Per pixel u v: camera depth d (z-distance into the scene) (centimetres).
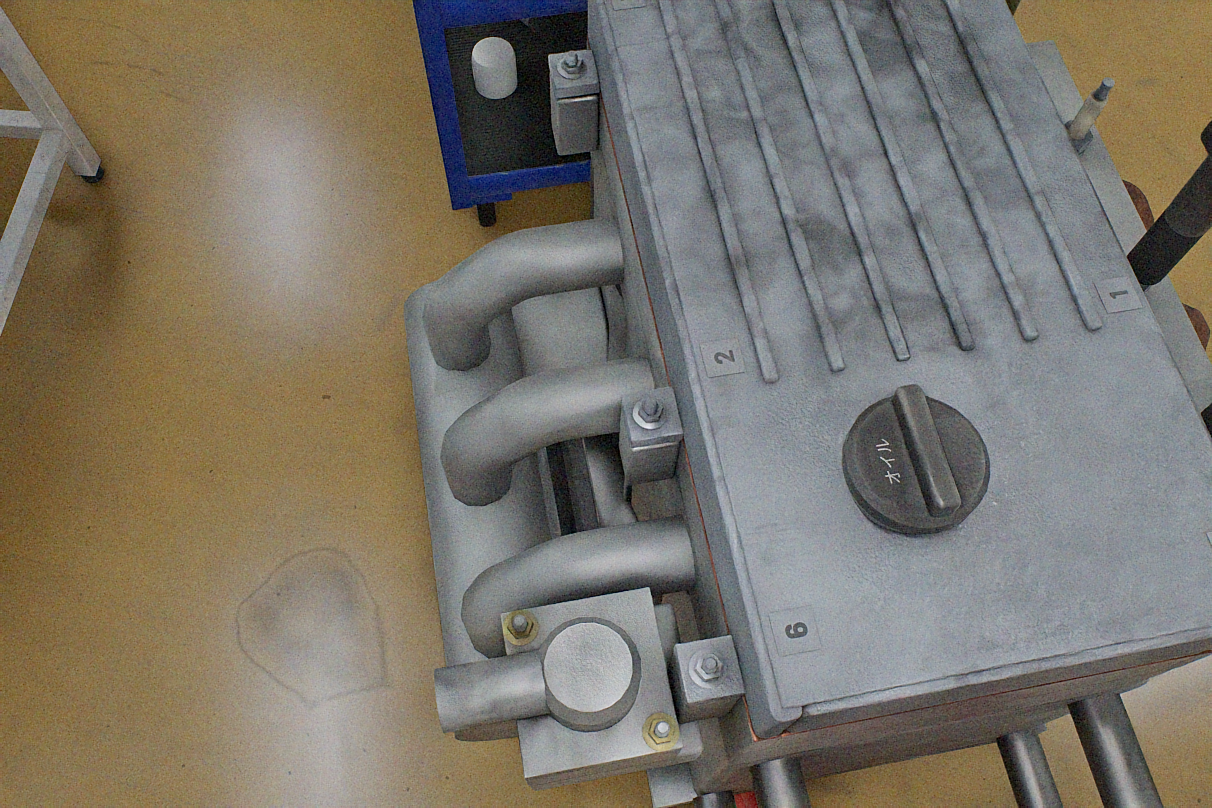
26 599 143.3
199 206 171.5
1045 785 64.3
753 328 43.1
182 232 169.3
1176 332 53.3
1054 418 42.0
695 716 44.9
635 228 50.8
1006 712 51.3
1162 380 42.8
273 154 176.2
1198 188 46.4
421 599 144.1
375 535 148.0
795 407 42.0
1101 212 46.4
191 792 133.0
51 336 160.8
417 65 185.0
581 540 49.9
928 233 45.2
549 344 72.1
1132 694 140.1
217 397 156.8
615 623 45.5
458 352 62.2
